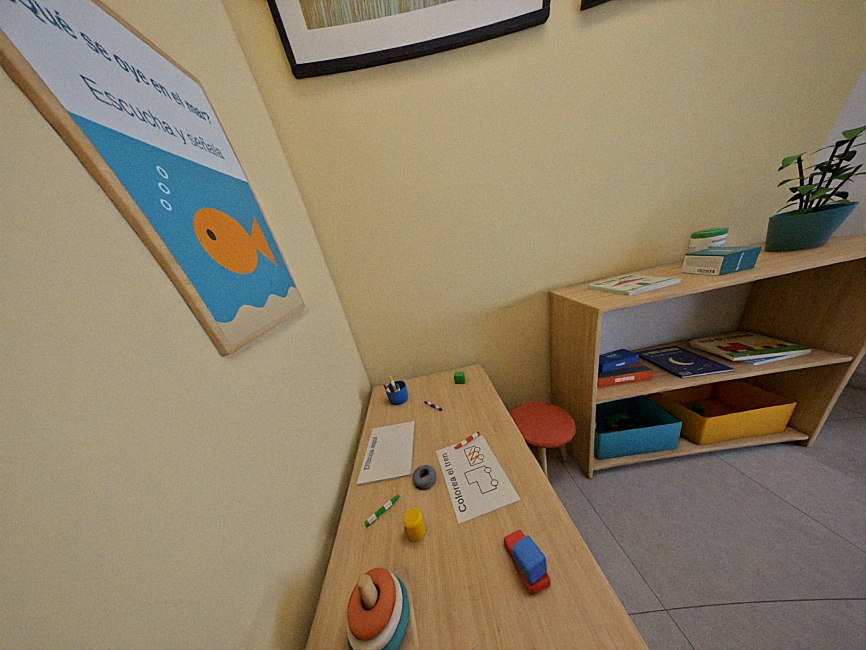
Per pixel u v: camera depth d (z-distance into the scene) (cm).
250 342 48.5
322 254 96.6
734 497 103.0
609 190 99.2
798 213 92.5
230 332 42.8
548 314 116.5
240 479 40.6
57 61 32.4
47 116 30.5
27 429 23.8
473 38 78.2
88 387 27.2
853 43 92.9
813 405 111.7
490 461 68.2
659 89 89.8
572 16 81.0
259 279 53.4
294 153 85.2
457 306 110.5
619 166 96.6
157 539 30.0
